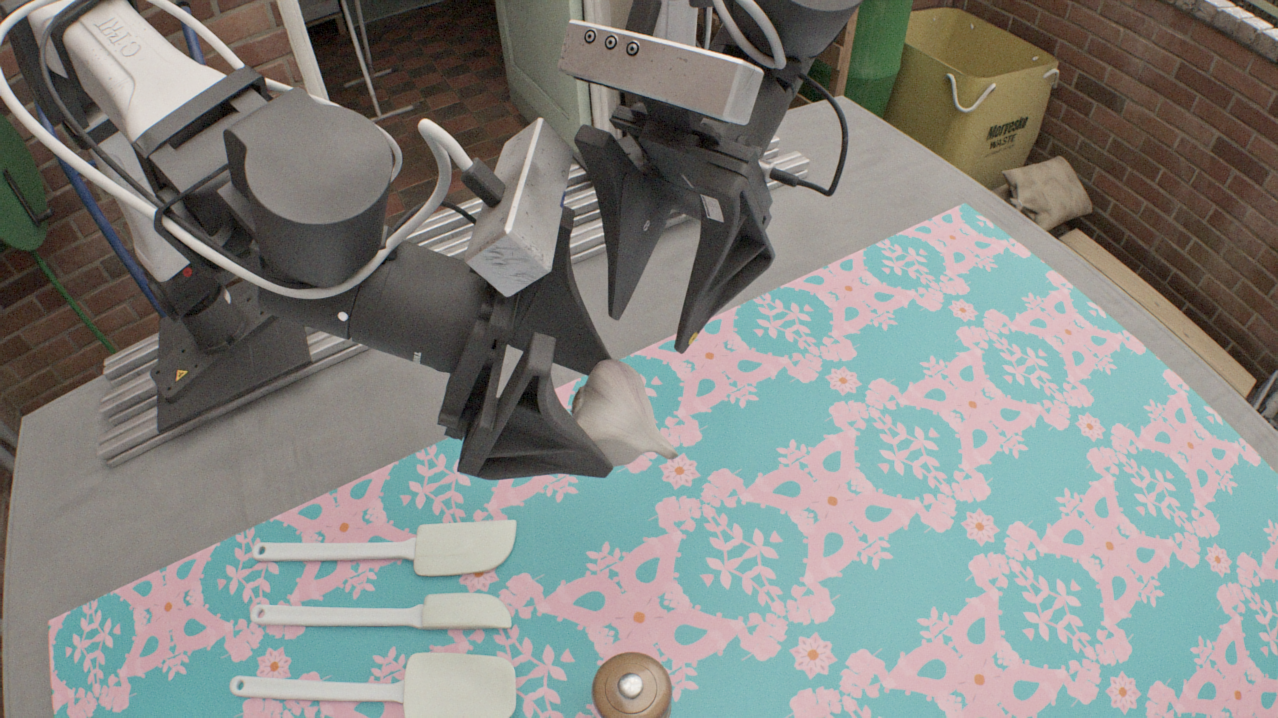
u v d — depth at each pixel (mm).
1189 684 393
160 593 475
